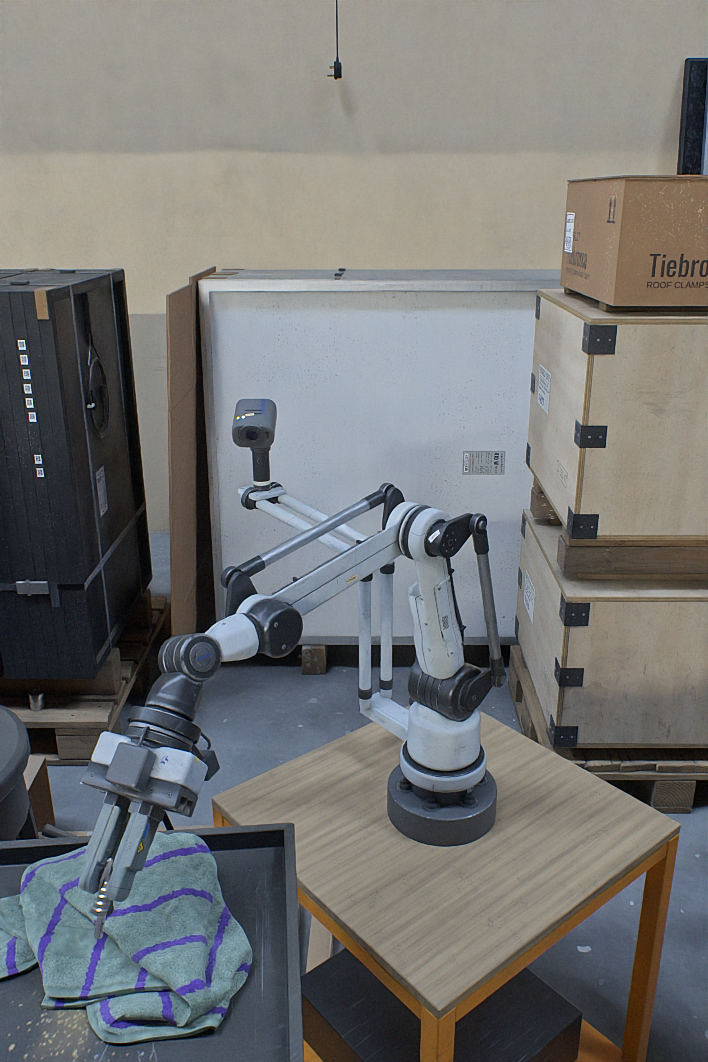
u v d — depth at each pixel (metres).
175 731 0.820
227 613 0.947
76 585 2.265
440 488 2.742
